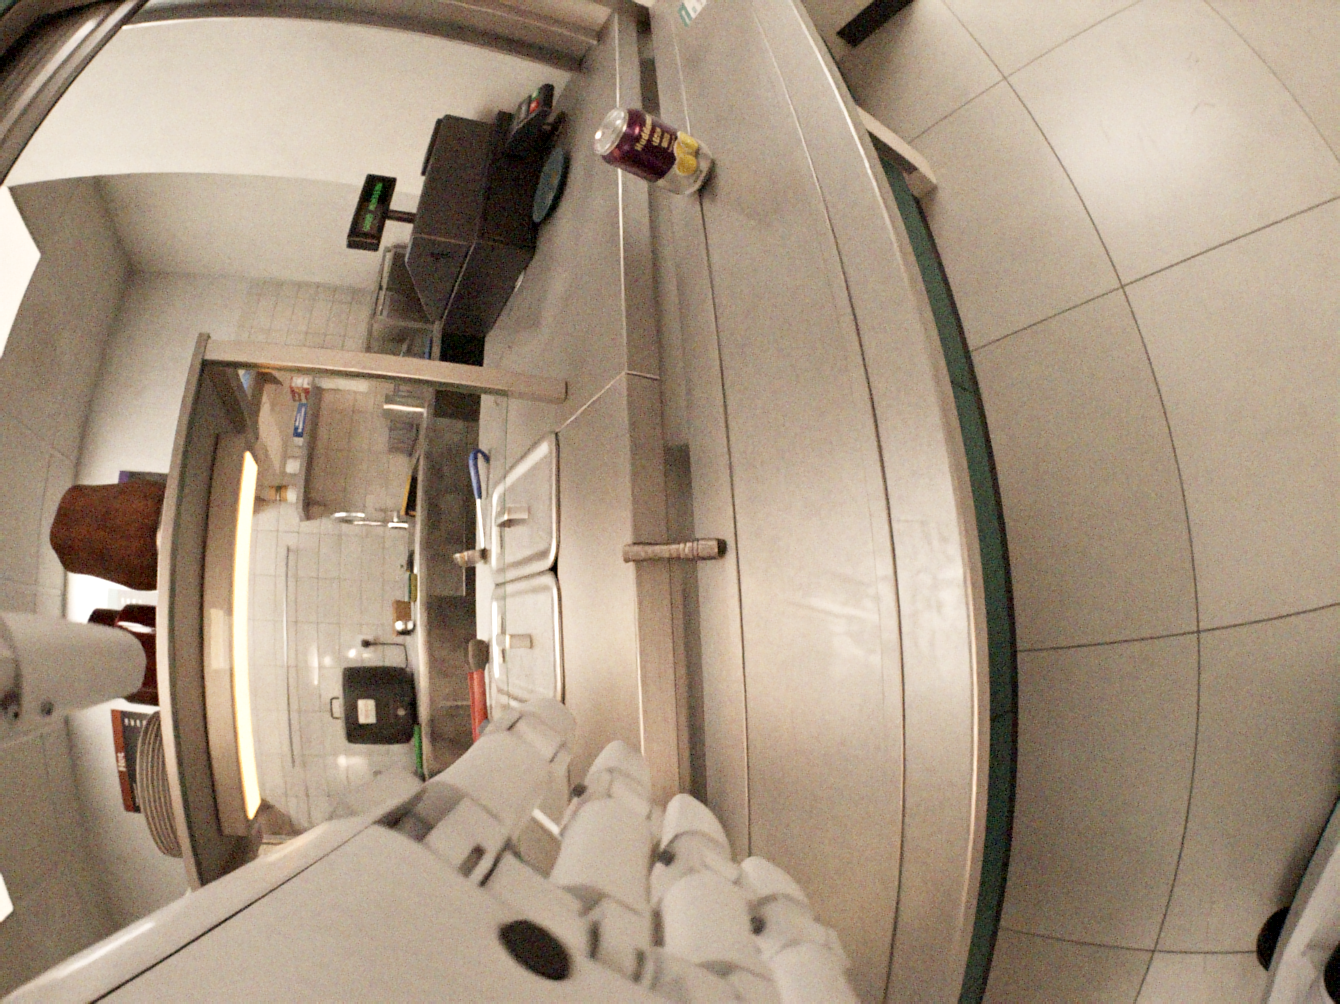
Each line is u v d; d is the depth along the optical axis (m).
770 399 0.415
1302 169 0.281
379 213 0.766
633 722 0.458
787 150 0.398
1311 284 0.349
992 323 1.007
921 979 0.228
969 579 0.264
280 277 2.265
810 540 0.371
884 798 0.287
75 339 1.400
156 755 0.386
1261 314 0.466
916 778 0.273
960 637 0.263
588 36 0.706
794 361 0.393
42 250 0.954
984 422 1.018
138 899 1.273
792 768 0.362
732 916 0.065
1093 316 0.792
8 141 0.196
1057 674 0.840
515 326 0.904
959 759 0.251
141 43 0.412
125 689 0.052
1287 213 0.354
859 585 0.330
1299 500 0.426
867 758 0.307
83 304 1.398
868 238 0.328
